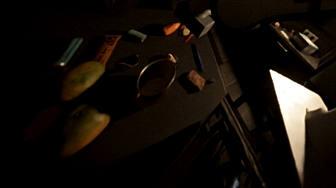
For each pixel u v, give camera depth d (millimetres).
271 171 817
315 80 1148
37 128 173
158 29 443
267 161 851
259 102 1223
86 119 171
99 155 181
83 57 268
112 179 170
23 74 209
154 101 226
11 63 212
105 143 192
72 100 187
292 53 1037
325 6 134
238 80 1326
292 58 1030
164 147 218
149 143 213
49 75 222
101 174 170
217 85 371
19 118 174
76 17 334
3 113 172
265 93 1242
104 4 370
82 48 281
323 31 1154
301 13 137
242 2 131
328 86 1063
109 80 257
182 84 323
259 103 1214
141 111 242
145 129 225
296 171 287
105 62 272
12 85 194
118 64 265
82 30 314
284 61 1082
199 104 303
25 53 230
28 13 287
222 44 1727
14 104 181
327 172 315
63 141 153
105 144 191
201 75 373
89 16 355
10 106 178
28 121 176
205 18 292
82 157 173
